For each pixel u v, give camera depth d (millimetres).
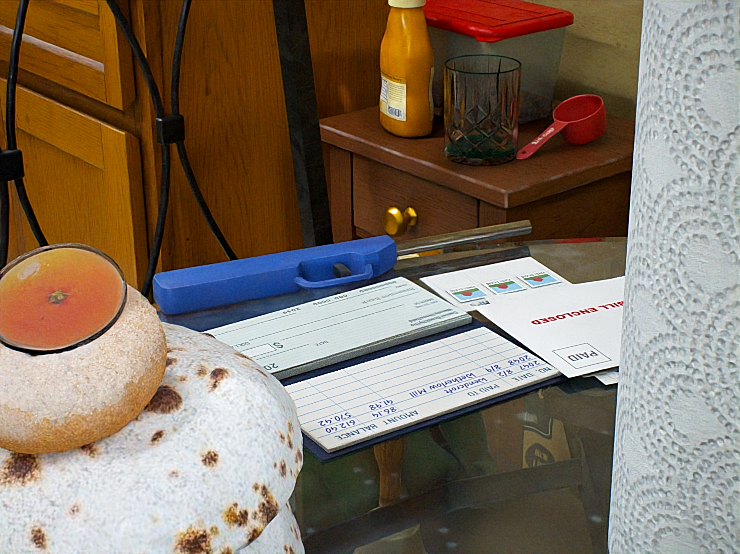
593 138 1449
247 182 1640
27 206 1203
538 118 1535
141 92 1525
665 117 502
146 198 1580
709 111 481
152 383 506
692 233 501
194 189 1304
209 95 1568
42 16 1642
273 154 1652
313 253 886
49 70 1648
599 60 1599
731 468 517
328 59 1662
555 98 1671
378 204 1516
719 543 534
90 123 1598
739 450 511
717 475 523
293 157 1352
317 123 1339
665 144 504
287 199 1687
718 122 480
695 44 480
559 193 1419
